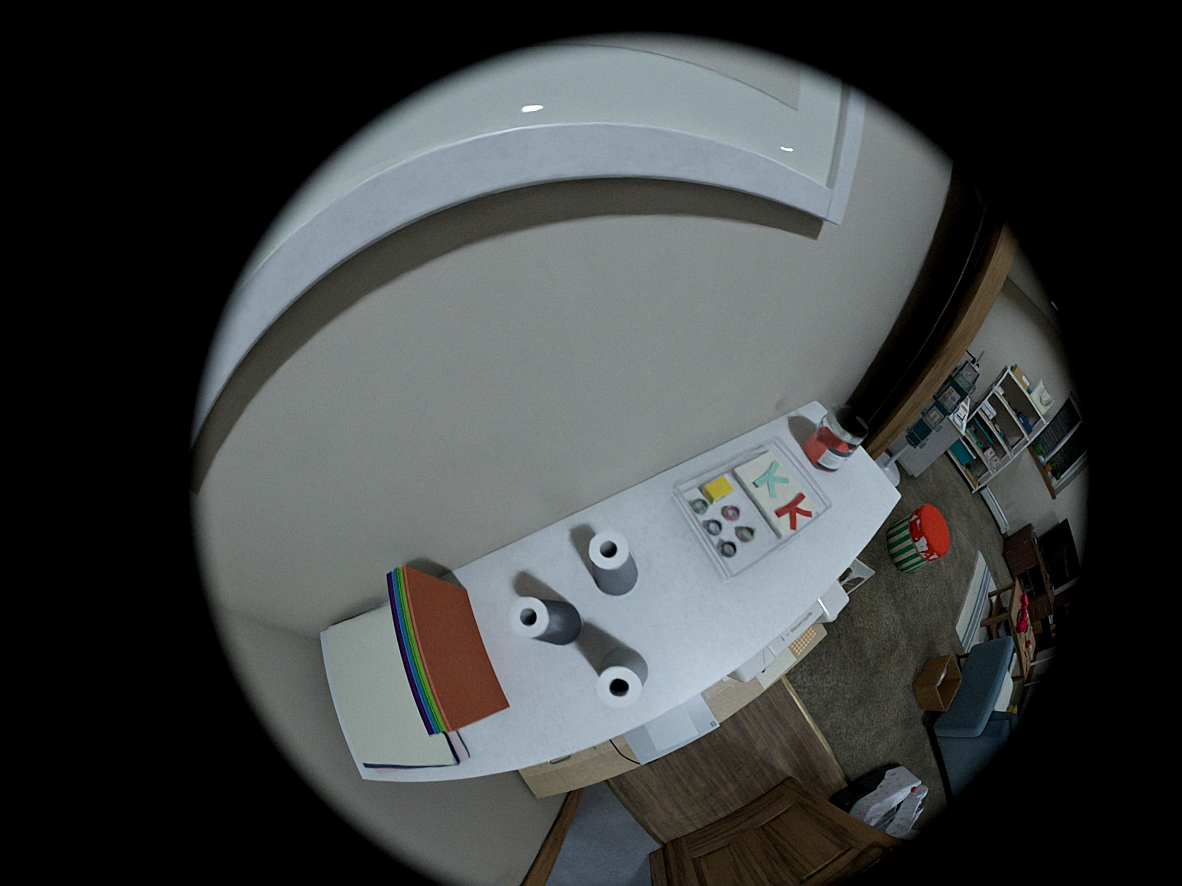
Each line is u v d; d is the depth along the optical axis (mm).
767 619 254
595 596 268
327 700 142
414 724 153
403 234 55
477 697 164
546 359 152
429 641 152
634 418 241
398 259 62
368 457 122
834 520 314
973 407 1648
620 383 199
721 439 365
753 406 337
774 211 119
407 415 123
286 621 129
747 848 398
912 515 1377
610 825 693
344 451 106
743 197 105
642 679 170
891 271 218
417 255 67
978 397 1531
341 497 123
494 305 109
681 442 316
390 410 114
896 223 139
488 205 67
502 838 194
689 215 110
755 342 234
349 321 66
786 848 303
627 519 315
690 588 274
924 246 184
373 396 101
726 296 174
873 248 172
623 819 724
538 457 216
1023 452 1028
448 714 119
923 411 1558
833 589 508
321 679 156
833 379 414
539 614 172
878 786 489
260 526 71
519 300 114
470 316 106
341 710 127
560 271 112
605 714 204
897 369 693
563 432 210
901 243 171
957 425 1270
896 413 400
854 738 869
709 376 244
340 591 176
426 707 116
